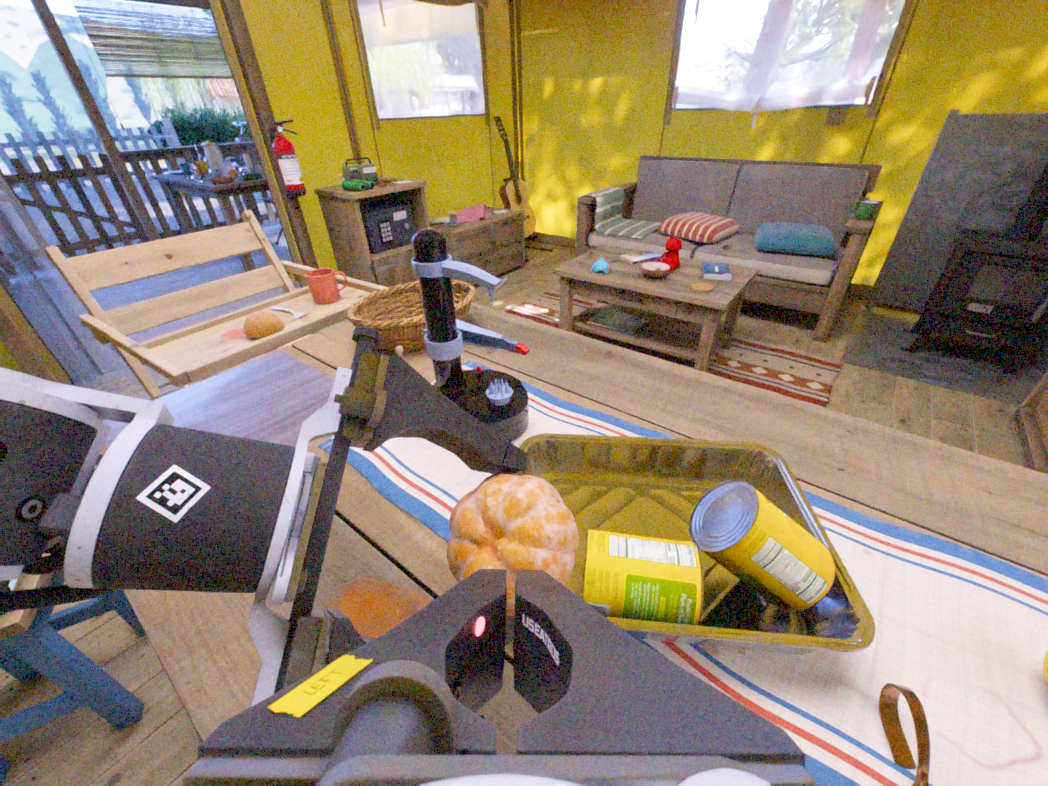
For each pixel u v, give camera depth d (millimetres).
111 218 4139
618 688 77
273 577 151
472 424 213
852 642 342
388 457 620
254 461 154
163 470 137
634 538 406
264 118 2349
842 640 343
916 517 509
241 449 156
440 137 3369
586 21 3246
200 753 60
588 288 2271
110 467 131
